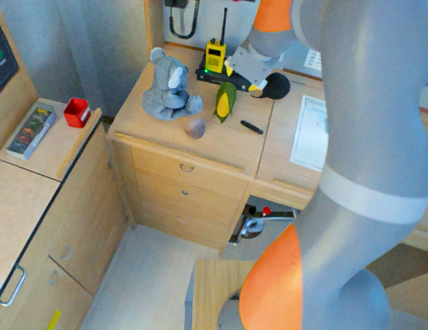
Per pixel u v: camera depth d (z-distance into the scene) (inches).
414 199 12.04
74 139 34.74
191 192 44.95
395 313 52.17
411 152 11.44
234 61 31.68
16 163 33.85
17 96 35.13
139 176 47.25
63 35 56.84
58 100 62.60
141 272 61.94
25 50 48.83
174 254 63.19
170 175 43.41
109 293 60.35
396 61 10.17
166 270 61.69
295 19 18.60
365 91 11.18
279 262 16.71
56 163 33.33
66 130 35.52
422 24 9.41
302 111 38.90
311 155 35.45
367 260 13.82
